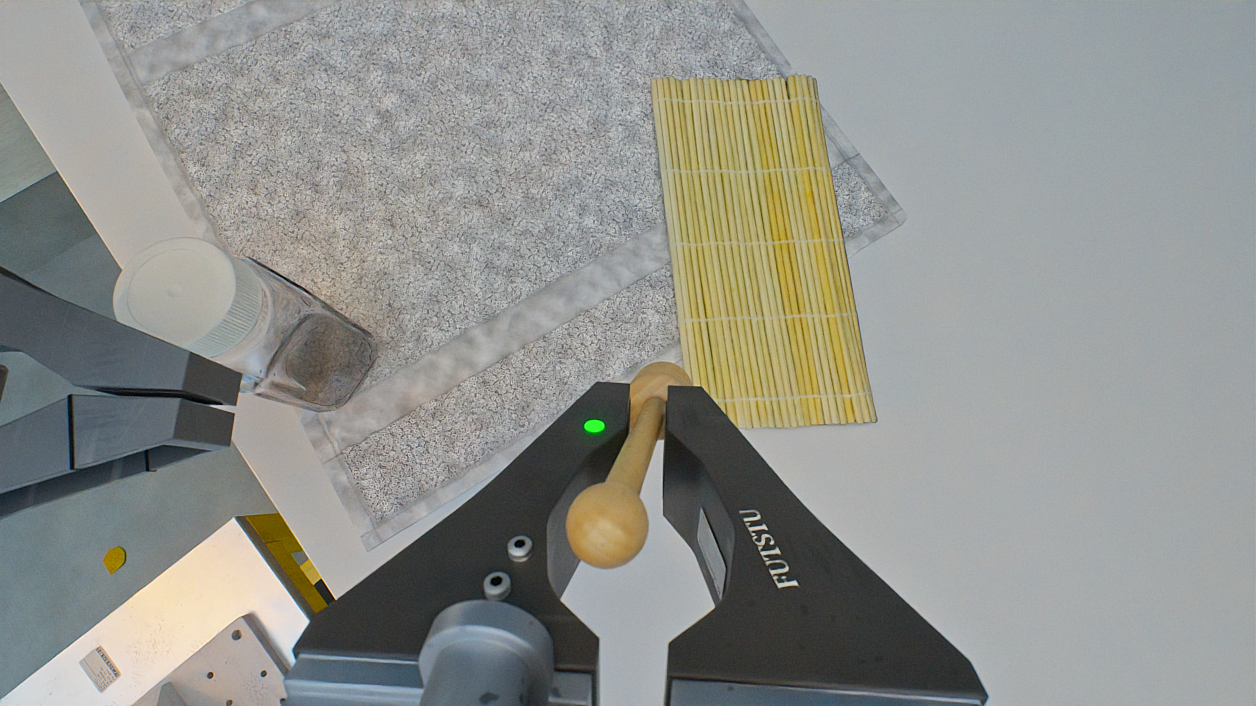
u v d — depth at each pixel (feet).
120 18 1.274
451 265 1.182
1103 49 1.412
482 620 0.223
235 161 1.210
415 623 0.267
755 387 1.132
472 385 1.127
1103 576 1.119
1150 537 1.141
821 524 0.331
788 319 1.178
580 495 0.273
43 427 0.380
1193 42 1.431
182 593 1.734
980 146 1.330
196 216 1.177
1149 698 1.072
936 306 1.232
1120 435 1.187
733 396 1.130
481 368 1.136
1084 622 1.097
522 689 0.220
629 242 1.214
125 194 1.195
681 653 0.257
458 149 1.243
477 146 1.247
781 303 1.183
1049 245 1.280
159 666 1.686
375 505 1.066
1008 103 1.361
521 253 1.196
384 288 1.163
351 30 1.298
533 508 0.338
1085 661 1.081
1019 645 1.081
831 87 1.346
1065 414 1.191
